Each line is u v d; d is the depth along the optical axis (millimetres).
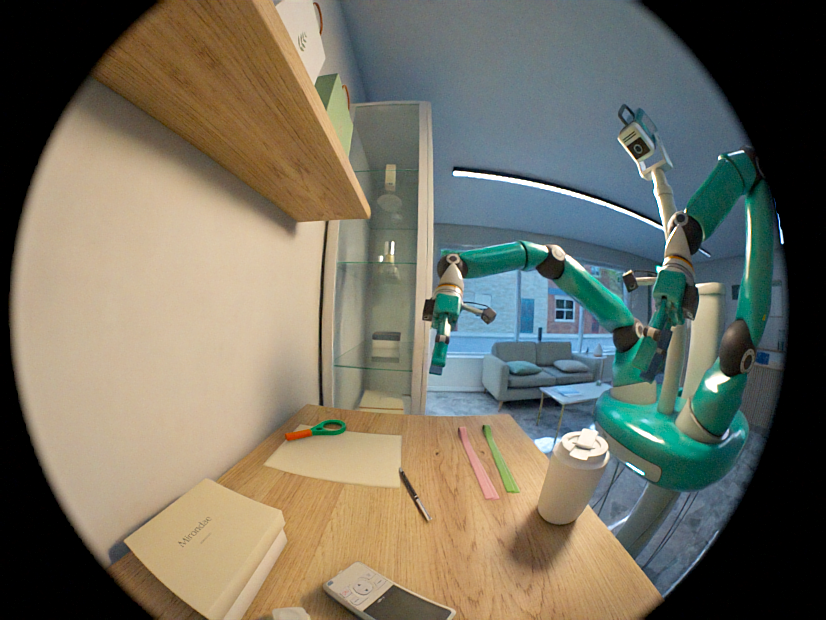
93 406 81
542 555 148
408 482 332
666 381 287
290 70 133
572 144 1185
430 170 753
